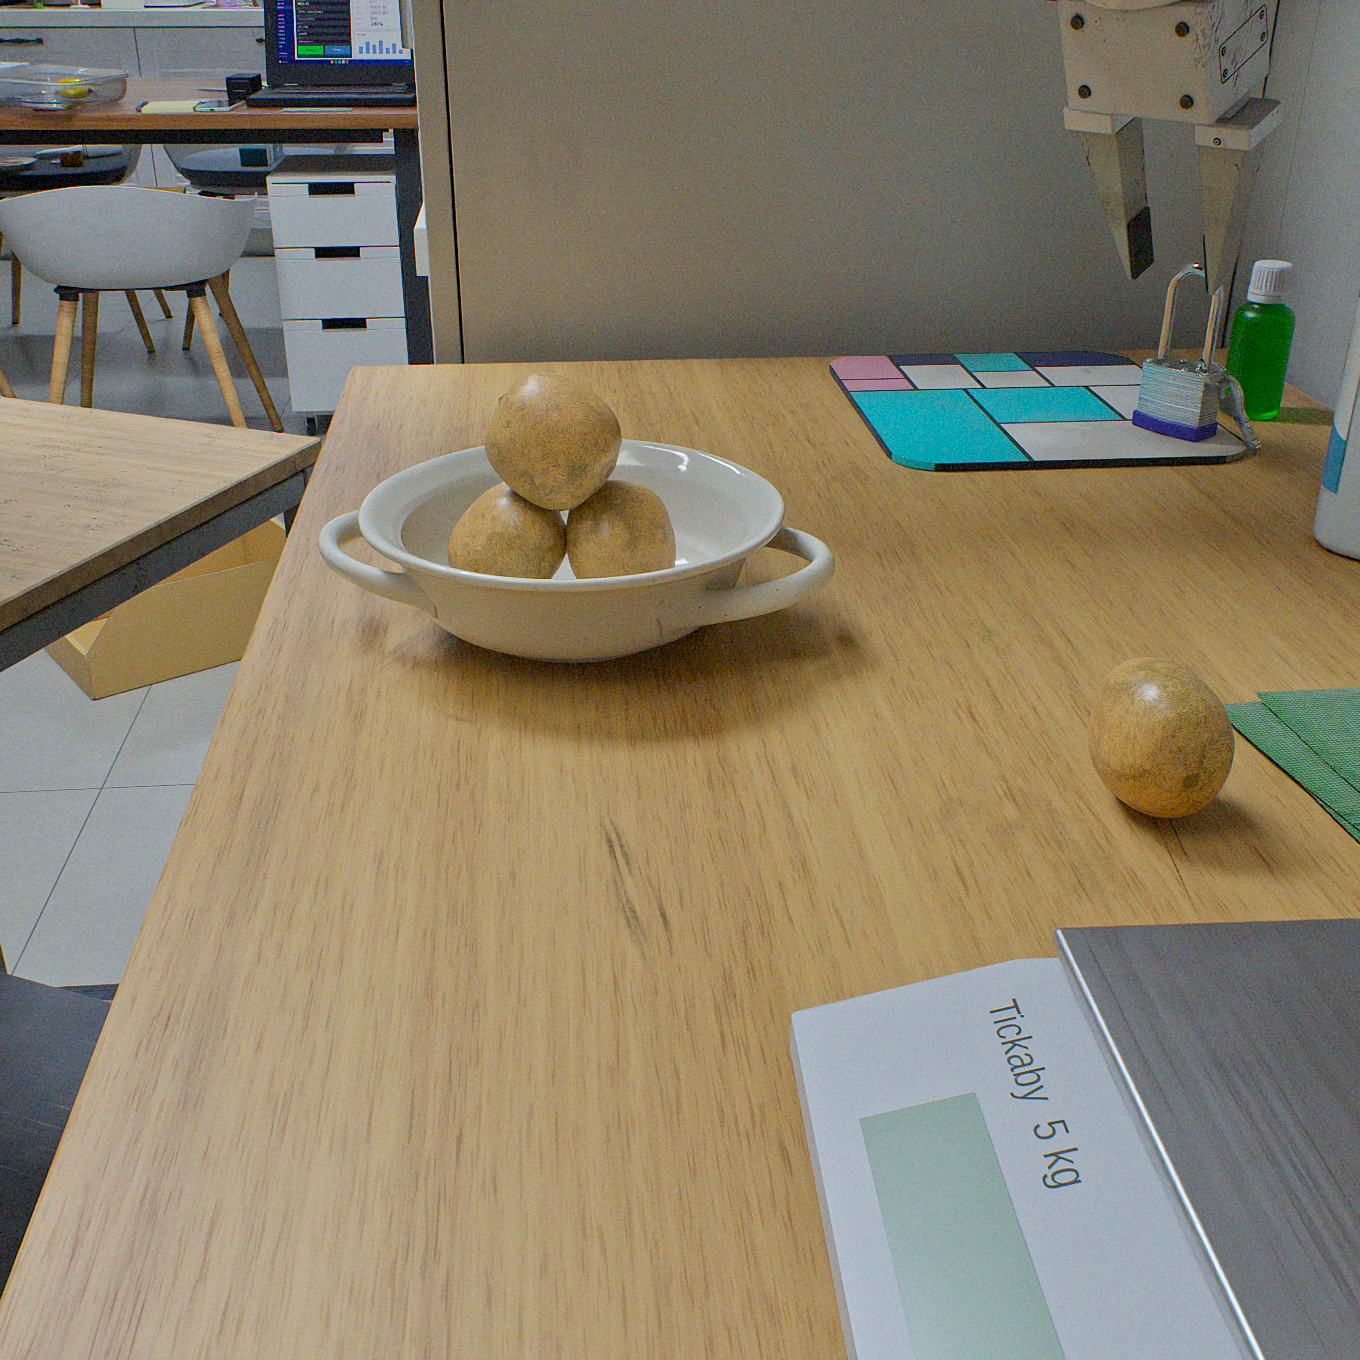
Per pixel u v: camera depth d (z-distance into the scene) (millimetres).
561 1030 389
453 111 949
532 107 952
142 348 4359
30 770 2196
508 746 523
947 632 608
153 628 2409
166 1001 399
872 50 956
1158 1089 312
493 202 976
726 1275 319
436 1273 319
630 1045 384
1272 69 981
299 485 1069
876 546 692
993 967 367
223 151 4425
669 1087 370
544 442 552
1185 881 451
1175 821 481
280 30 3509
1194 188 1014
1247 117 685
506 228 984
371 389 920
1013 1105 327
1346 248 900
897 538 701
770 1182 342
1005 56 965
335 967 412
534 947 421
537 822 479
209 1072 374
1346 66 892
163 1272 319
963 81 970
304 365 3496
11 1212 1117
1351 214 893
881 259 1015
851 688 564
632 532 572
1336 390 918
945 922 432
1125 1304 278
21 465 1026
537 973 410
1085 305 1043
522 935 426
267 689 561
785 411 882
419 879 450
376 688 562
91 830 2052
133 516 939
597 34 937
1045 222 1015
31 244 2990
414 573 561
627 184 978
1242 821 481
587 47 940
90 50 5180
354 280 3424
